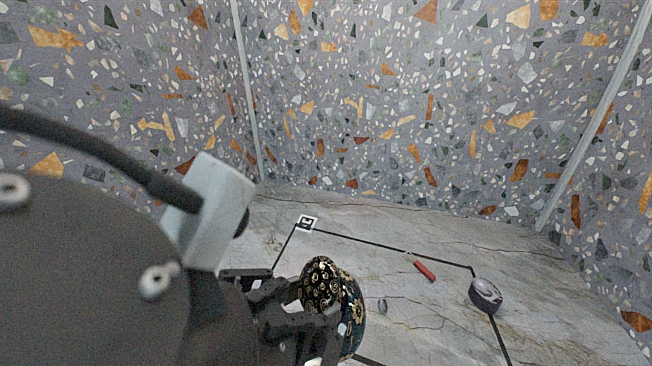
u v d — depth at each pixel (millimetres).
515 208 831
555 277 647
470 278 651
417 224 870
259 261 720
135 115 551
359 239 801
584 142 658
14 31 348
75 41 428
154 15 573
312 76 879
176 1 629
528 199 801
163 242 51
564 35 589
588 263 624
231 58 881
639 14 517
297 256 736
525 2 589
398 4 686
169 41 620
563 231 720
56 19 398
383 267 691
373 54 770
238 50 919
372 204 996
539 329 523
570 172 708
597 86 608
